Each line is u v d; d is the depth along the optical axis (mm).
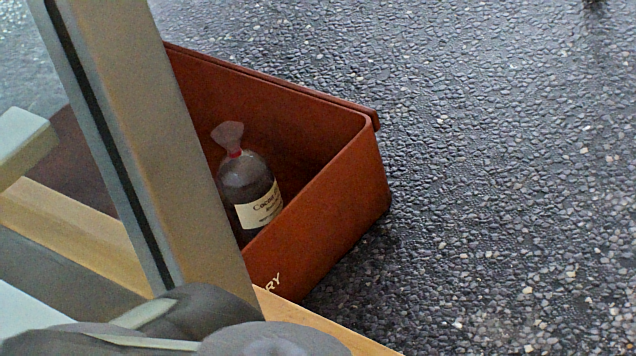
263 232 1564
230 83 1815
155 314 170
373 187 1698
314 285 1664
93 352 140
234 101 1837
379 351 569
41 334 143
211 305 172
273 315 597
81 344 141
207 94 1870
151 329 166
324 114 1721
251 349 141
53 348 140
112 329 164
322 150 1777
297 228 1607
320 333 146
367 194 1692
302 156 1817
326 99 1712
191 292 175
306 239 1626
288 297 1632
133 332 164
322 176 1615
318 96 1720
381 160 1700
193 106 1914
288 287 1626
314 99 1717
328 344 144
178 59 1860
